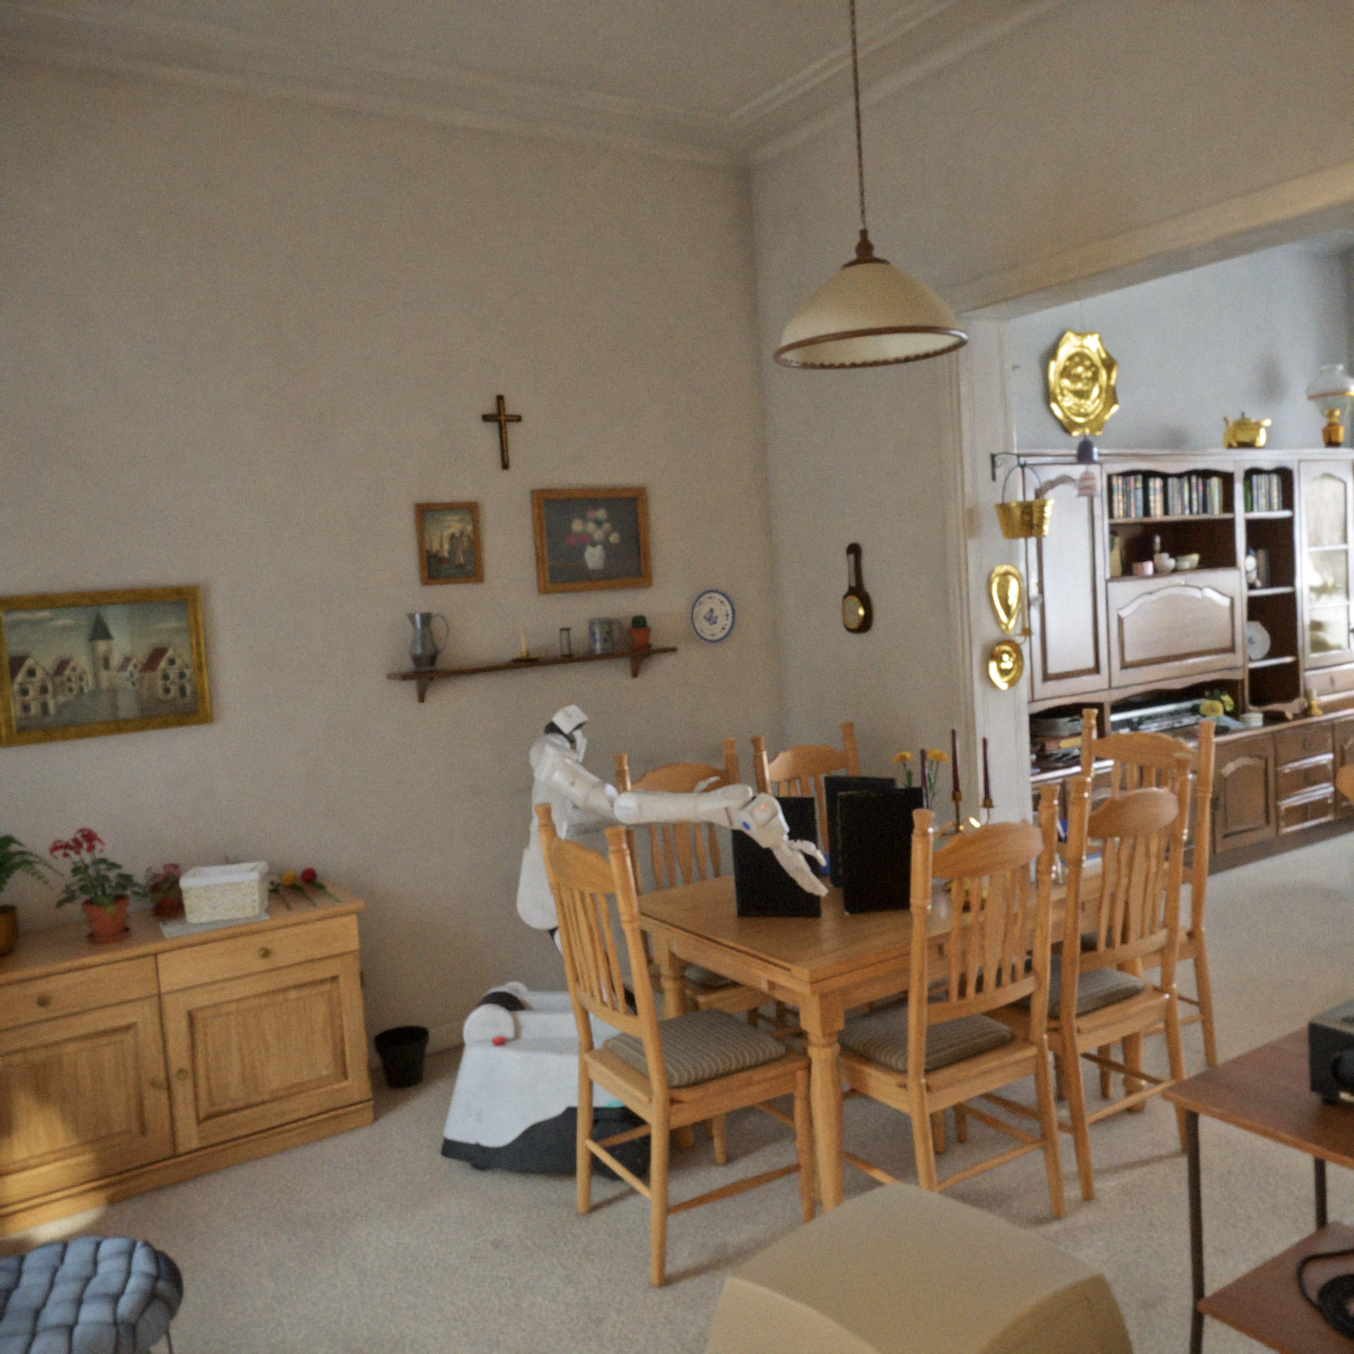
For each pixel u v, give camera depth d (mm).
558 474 4789
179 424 4036
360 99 4311
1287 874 6208
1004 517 4320
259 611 4193
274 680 4227
